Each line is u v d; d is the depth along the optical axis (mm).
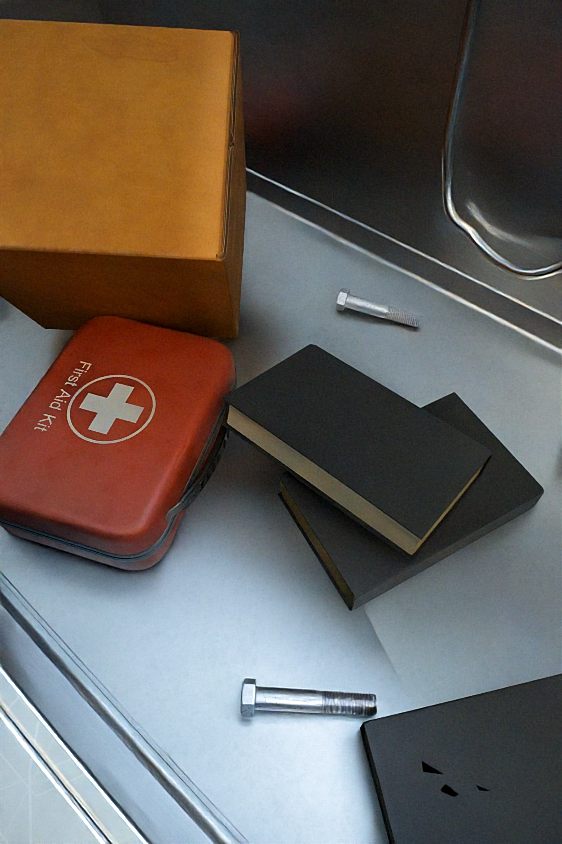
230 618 529
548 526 584
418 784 421
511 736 440
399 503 490
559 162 589
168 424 561
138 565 534
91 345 621
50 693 293
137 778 320
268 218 895
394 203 759
